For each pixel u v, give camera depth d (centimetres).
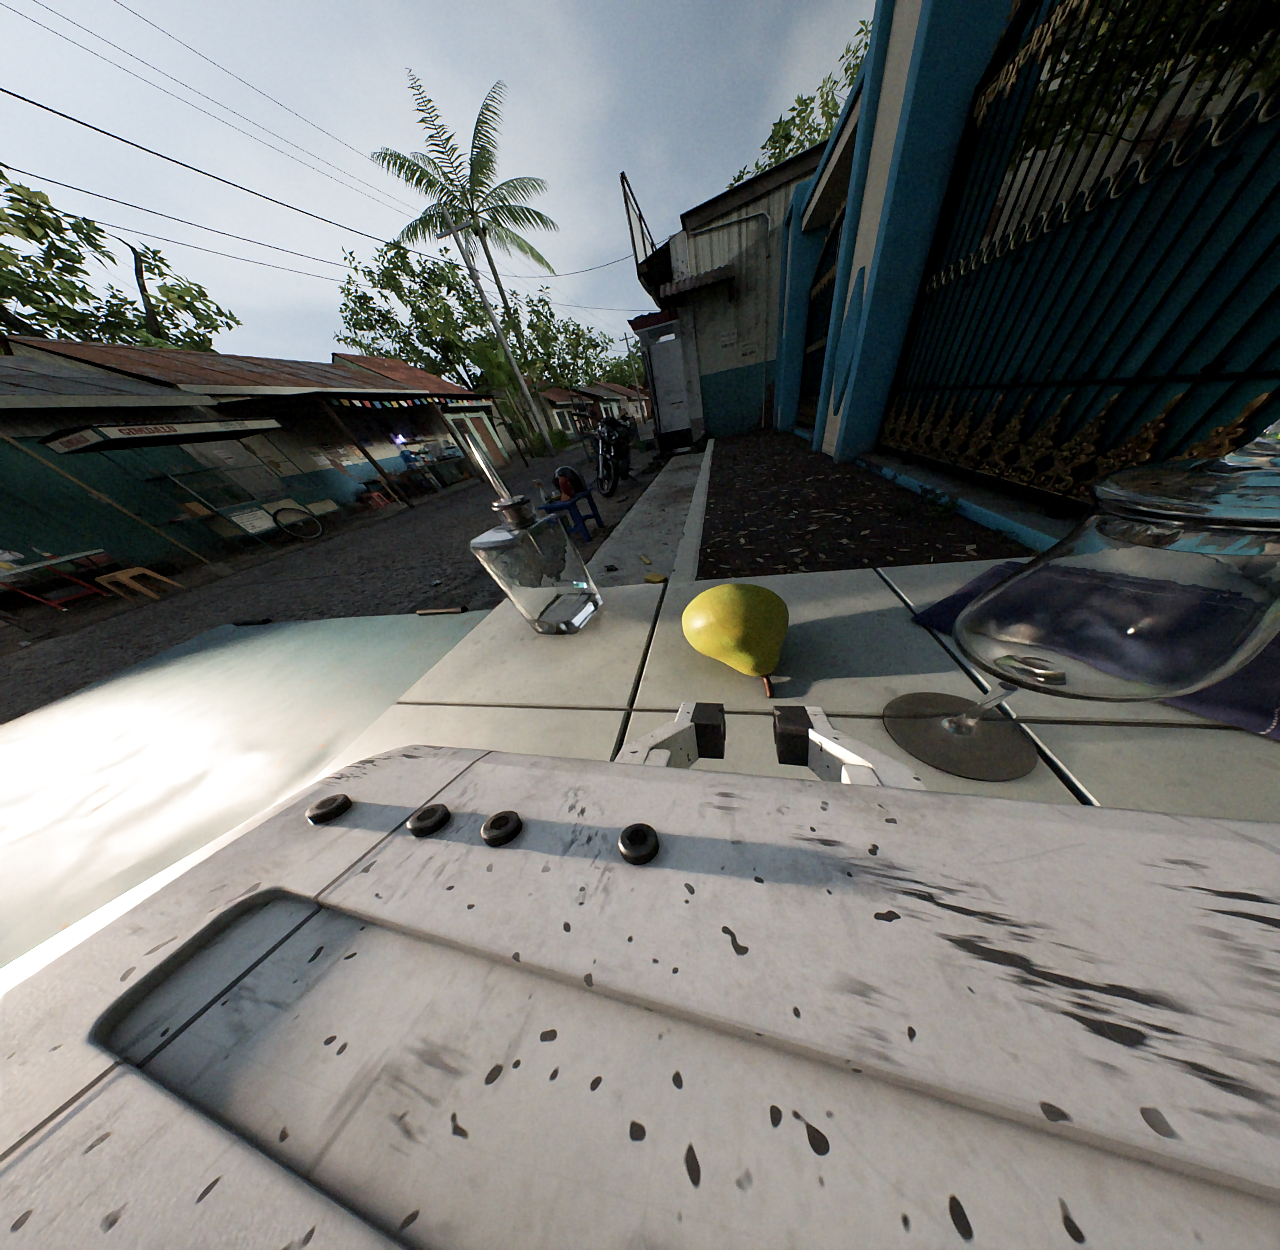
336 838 5.6
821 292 291.4
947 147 122.9
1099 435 82.2
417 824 5.4
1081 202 85.4
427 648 34.0
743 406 461.8
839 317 202.9
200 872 5.1
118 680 40.8
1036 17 92.9
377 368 985.3
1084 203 83.4
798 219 288.1
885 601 25.3
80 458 459.3
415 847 5.2
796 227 291.7
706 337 409.0
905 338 163.1
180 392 525.3
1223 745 13.3
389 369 1018.7
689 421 492.7
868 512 135.3
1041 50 90.4
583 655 26.2
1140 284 74.8
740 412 468.0
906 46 125.3
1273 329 57.3
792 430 395.4
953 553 96.4
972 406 123.0
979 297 118.5
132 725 31.4
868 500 147.0
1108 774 13.2
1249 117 57.4
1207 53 62.0
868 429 197.6
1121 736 14.3
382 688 29.3
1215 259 63.4
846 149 196.4
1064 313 89.8
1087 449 84.9
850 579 28.8
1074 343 89.1
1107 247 80.5
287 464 671.2
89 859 19.5
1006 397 110.3
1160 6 67.7
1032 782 13.4
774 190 317.8
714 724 9.7
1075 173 290.8
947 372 139.3
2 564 341.2
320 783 7.2
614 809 5.6
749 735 17.5
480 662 27.9
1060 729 15.0
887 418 188.1
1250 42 177.7
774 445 333.1
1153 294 72.6
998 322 112.7
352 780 7.2
